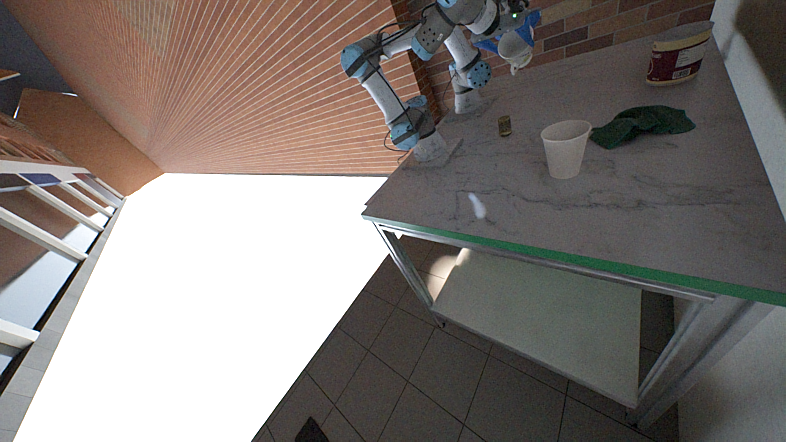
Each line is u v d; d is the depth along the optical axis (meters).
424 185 0.790
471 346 1.171
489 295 1.085
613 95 0.727
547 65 1.137
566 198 0.514
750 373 0.477
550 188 0.553
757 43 0.648
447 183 0.743
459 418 0.990
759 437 0.429
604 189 0.491
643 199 0.440
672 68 0.631
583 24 1.323
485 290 1.111
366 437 1.072
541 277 1.049
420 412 1.059
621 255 0.385
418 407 1.076
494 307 1.037
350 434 1.106
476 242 0.556
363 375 1.282
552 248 0.442
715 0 1.052
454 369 1.128
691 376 0.477
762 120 0.570
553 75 1.022
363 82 0.662
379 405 1.145
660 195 0.432
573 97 0.816
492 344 1.140
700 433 0.624
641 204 0.435
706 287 0.328
